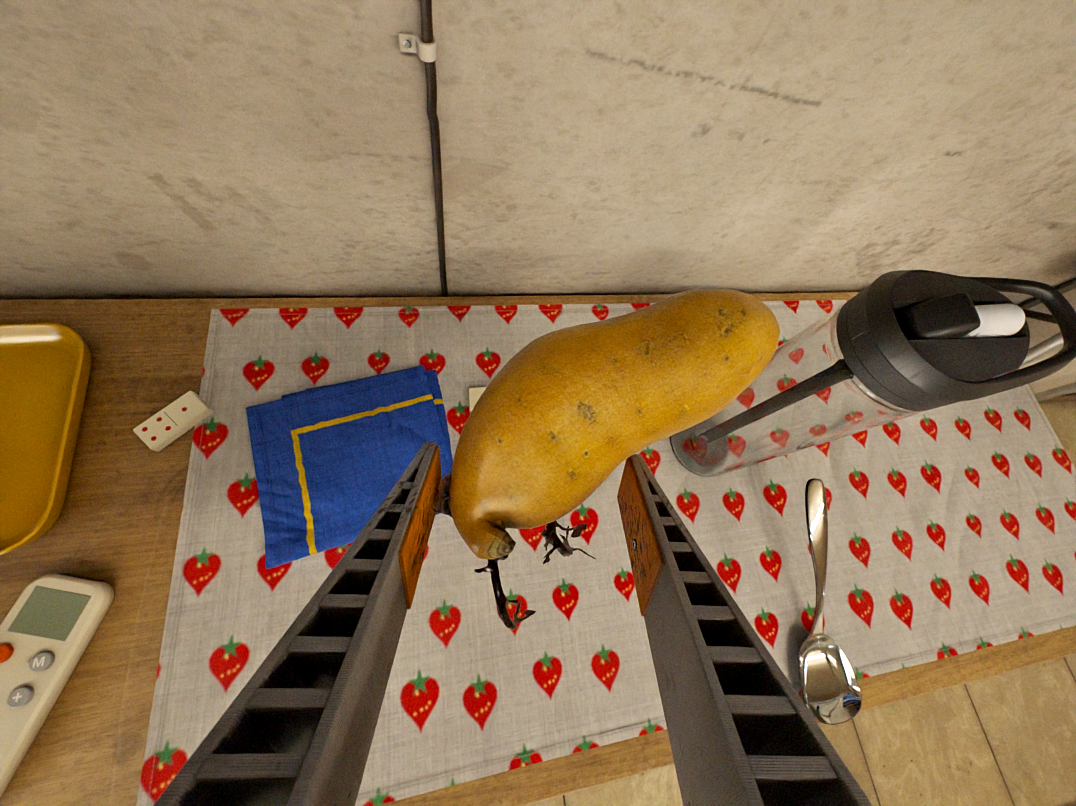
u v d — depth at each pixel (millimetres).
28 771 258
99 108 237
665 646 98
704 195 362
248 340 371
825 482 430
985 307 198
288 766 61
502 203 339
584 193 341
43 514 300
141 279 366
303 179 295
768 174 349
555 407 112
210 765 61
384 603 89
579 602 347
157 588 299
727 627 91
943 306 194
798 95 286
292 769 61
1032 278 605
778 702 75
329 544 320
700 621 90
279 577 314
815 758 68
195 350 361
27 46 208
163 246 335
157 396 343
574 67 250
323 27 215
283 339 377
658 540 107
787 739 77
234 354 365
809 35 251
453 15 218
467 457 120
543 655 329
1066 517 472
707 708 76
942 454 471
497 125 277
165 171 277
